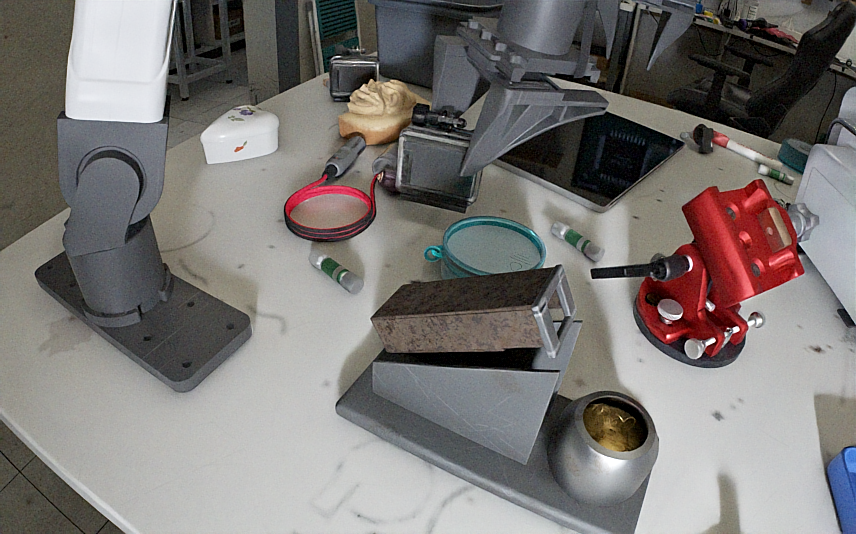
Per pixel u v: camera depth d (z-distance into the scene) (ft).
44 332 1.060
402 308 0.856
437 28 2.283
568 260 1.442
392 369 0.904
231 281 1.266
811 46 5.598
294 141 1.936
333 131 2.029
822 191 1.434
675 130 2.414
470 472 0.855
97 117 0.779
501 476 0.849
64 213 1.463
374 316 0.873
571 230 1.488
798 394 1.079
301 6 7.535
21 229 4.446
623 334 1.216
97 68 0.745
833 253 1.385
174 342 1.016
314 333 1.149
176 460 0.859
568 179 1.783
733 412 1.034
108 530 3.060
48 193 4.650
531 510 0.822
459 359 0.990
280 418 0.961
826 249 1.425
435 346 0.834
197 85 10.291
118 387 0.969
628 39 9.940
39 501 3.104
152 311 1.081
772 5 8.239
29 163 4.322
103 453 0.844
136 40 0.756
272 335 1.133
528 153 1.926
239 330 1.062
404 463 0.909
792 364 1.160
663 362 1.148
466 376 0.819
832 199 1.380
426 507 0.842
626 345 1.187
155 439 0.887
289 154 1.845
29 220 4.513
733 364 1.153
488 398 0.821
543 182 1.769
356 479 0.875
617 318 1.261
